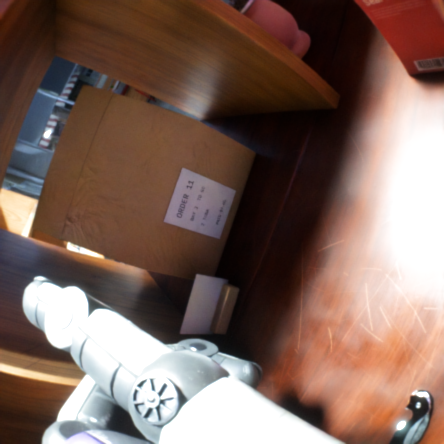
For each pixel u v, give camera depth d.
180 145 0.302
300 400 0.212
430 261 0.166
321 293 0.235
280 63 0.229
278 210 0.305
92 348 0.094
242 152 0.347
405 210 0.192
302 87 0.258
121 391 0.082
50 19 0.212
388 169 0.212
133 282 0.438
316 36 0.328
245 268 0.321
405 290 0.176
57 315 0.109
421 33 0.150
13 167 4.480
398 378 0.156
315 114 0.299
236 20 0.193
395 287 0.183
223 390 0.077
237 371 0.148
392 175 0.208
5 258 0.293
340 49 0.286
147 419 0.069
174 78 0.352
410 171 0.195
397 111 0.214
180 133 0.300
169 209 0.306
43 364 0.175
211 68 0.288
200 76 0.320
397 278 0.184
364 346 0.187
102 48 0.300
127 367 0.086
